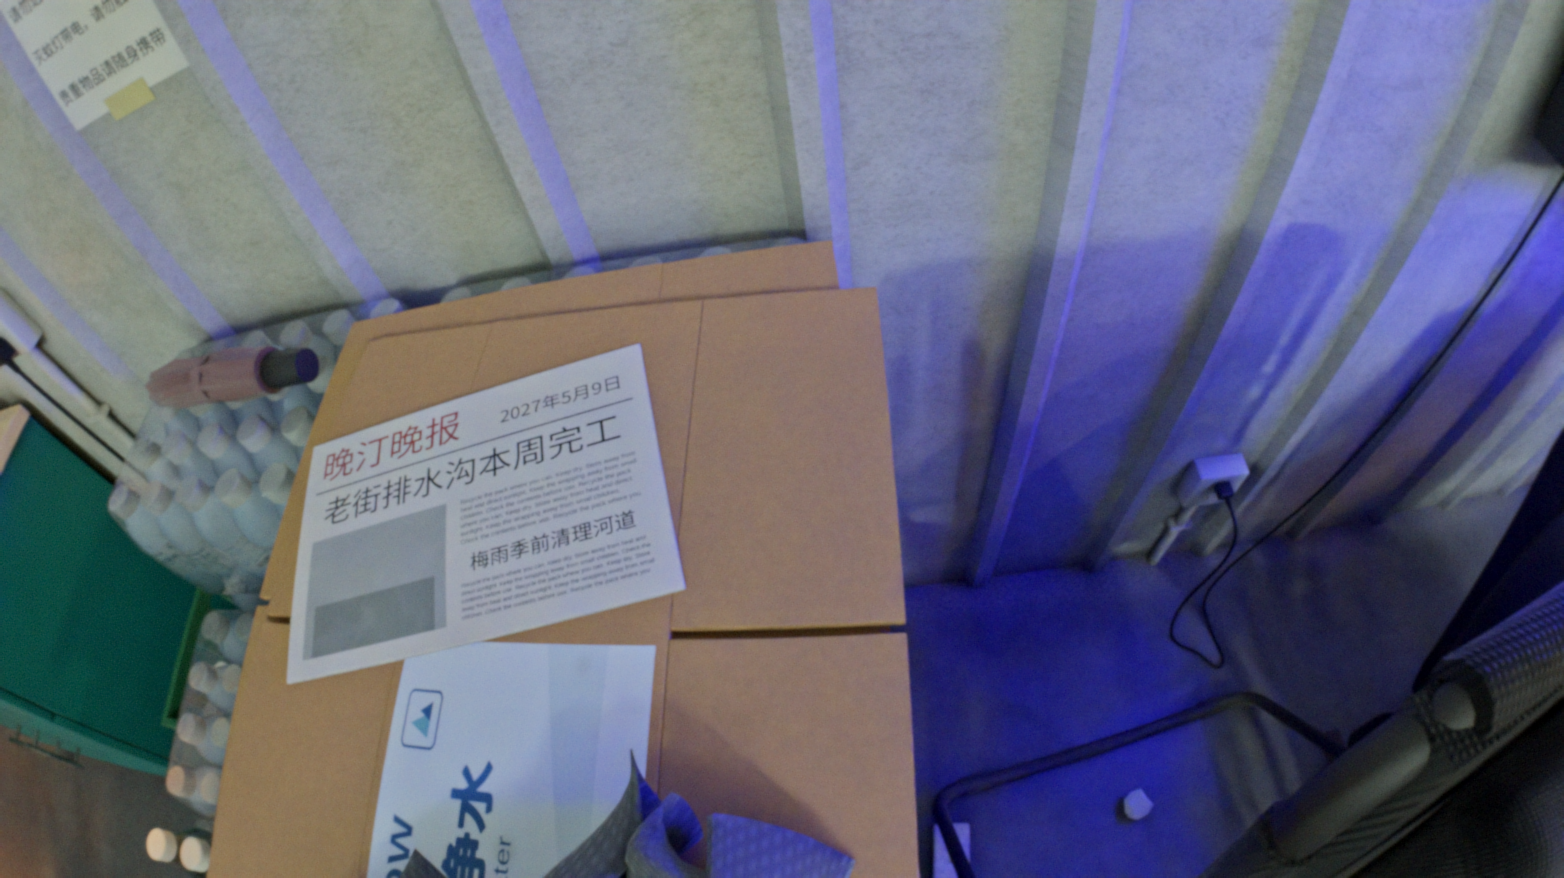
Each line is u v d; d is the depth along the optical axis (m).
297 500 0.465
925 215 0.601
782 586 0.381
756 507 0.411
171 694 0.776
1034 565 1.228
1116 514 1.068
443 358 0.516
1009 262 0.647
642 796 0.317
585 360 0.489
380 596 0.400
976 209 0.595
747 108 0.509
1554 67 0.386
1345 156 0.522
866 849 0.300
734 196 0.578
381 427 0.480
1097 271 0.656
